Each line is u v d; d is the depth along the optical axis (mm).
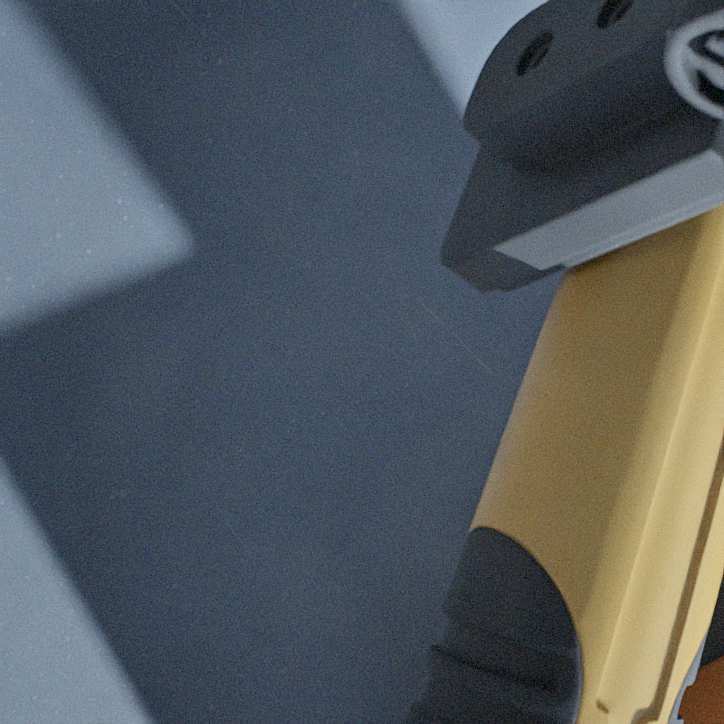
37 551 325
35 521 322
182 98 301
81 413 317
